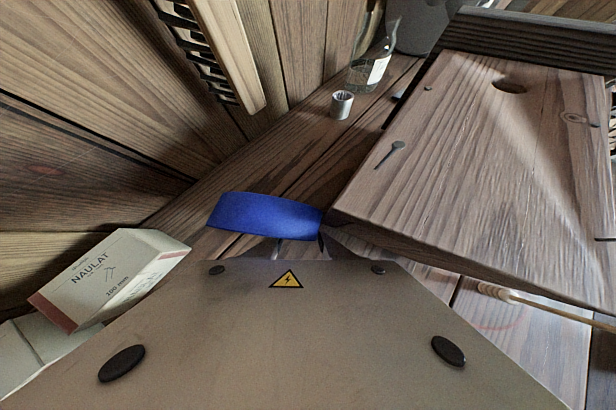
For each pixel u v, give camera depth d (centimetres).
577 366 15.5
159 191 21.7
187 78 16.0
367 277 6.2
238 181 25.0
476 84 12.2
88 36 10.5
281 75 25.1
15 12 8.5
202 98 18.3
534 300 17.8
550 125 10.3
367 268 6.8
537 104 11.1
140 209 21.2
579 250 7.1
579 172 8.8
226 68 12.2
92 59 11.2
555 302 17.7
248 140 29.3
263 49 20.2
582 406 14.4
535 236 7.3
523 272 6.7
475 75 12.7
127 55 12.2
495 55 13.8
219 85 18.8
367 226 9.0
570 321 17.0
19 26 8.7
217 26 9.9
